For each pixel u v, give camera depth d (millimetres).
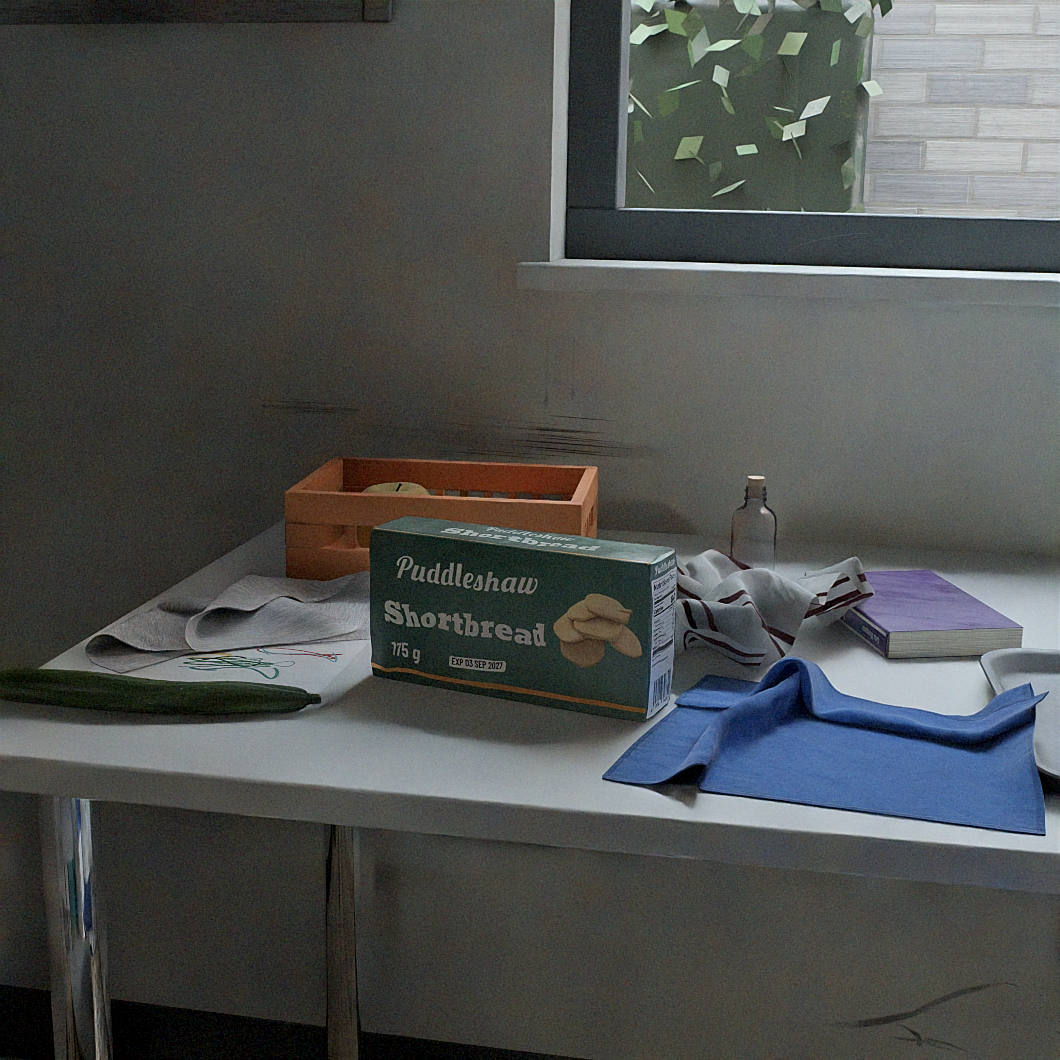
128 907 1797
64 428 1676
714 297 1510
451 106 1518
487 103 1510
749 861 844
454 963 1730
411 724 989
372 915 1736
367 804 882
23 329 1660
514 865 1688
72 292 1639
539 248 1532
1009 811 861
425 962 1737
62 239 1628
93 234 1620
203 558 1678
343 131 1544
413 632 1058
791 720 1002
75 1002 1014
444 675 1055
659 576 987
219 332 1617
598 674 1003
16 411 1683
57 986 1014
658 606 990
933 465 1505
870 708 1020
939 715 1011
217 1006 1804
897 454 1509
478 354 1568
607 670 1000
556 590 1004
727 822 845
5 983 1856
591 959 1696
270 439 1633
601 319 1536
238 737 959
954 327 1472
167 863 1773
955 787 895
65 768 916
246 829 1743
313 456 1627
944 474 1505
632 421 1553
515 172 1520
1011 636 1157
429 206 1544
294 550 1312
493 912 1706
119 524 1689
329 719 995
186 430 1649
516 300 1548
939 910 1605
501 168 1522
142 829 1770
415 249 1557
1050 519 1494
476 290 1554
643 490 1567
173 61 1562
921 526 1520
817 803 869
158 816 1762
